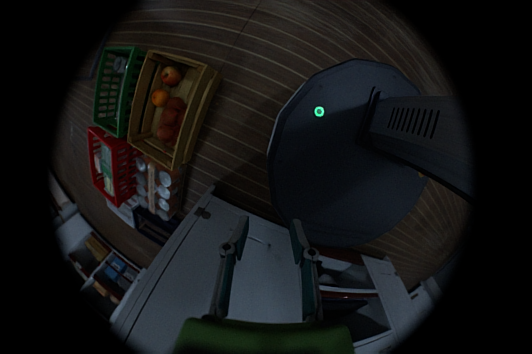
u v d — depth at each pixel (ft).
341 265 2.259
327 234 1.185
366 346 0.628
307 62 1.296
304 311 0.267
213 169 1.947
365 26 0.936
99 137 1.171
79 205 3.322
